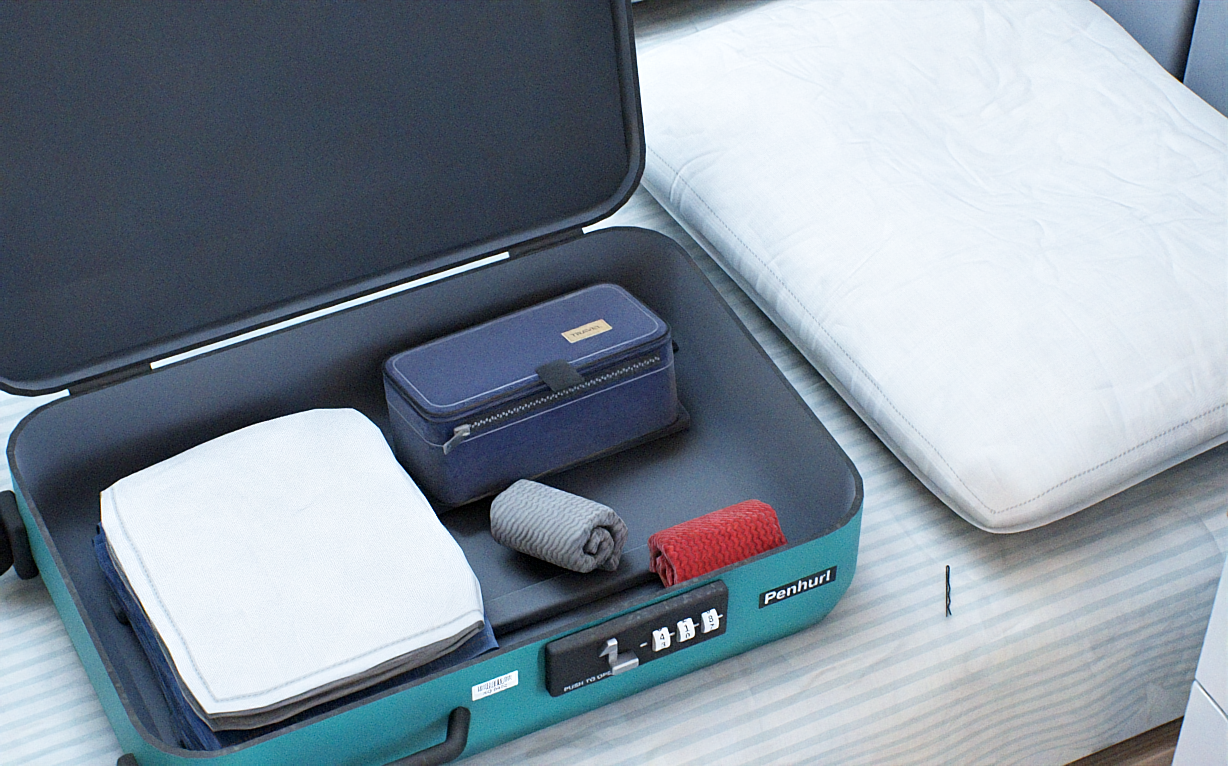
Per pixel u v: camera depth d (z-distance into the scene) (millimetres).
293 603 1777
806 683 1850
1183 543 1951
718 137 2106
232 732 1737
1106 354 1920
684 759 1812
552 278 2015
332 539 1819
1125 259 1977
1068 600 1916
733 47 2176
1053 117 2159
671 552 1846
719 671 1851
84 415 1887
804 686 1849
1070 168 2115
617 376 1932
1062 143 2139
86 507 1934
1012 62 2192
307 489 1853
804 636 1875
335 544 1816
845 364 1970
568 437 1936
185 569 1794
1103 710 1995
